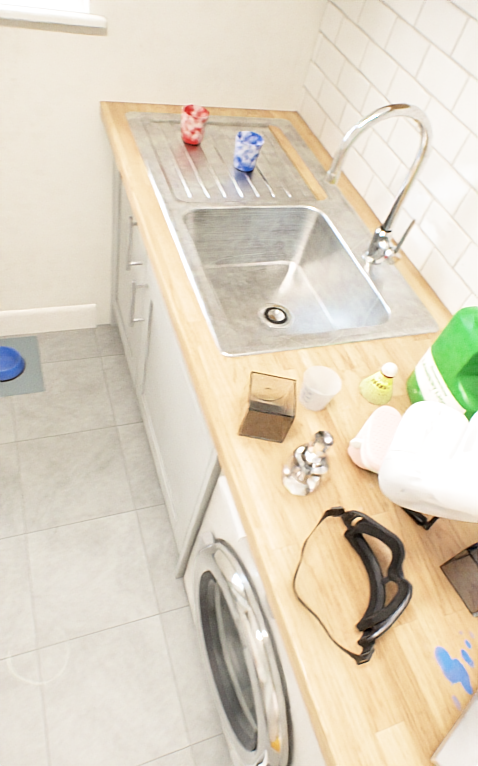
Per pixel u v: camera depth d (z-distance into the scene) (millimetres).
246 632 921
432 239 1206
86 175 1641
